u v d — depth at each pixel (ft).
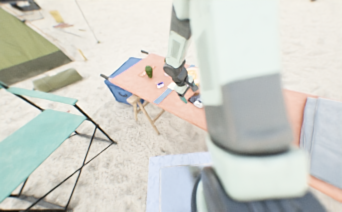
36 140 2.966
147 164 3.813
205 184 0.725
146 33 10.266
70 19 12.642
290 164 0.496
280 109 0.509
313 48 6.900
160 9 13.708
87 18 12.807
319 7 9.645
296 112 2.632
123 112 5.187
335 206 3.170
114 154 4.094
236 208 0.544
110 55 8.333
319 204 0.553
